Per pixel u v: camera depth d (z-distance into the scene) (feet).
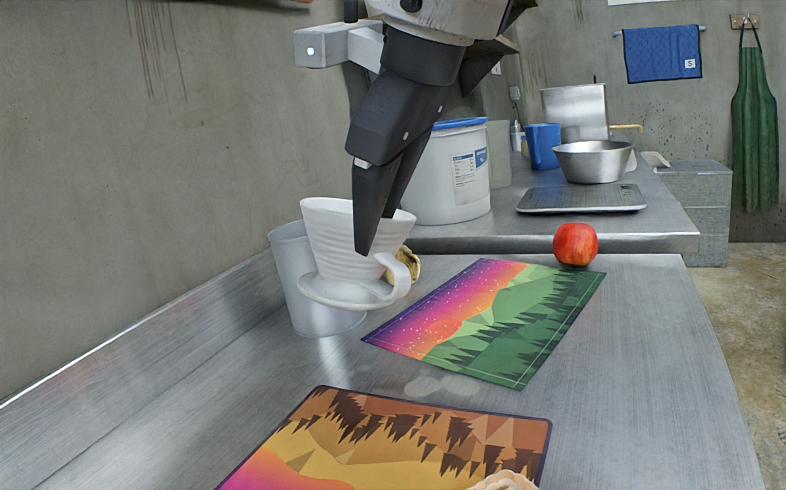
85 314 1.209
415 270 2.047
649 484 0.731
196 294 1.590
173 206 1.542
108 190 1.289
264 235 2.005
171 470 1.026
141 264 1.414
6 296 0.968
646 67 7.460
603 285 1.648
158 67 1.436
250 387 1.403
